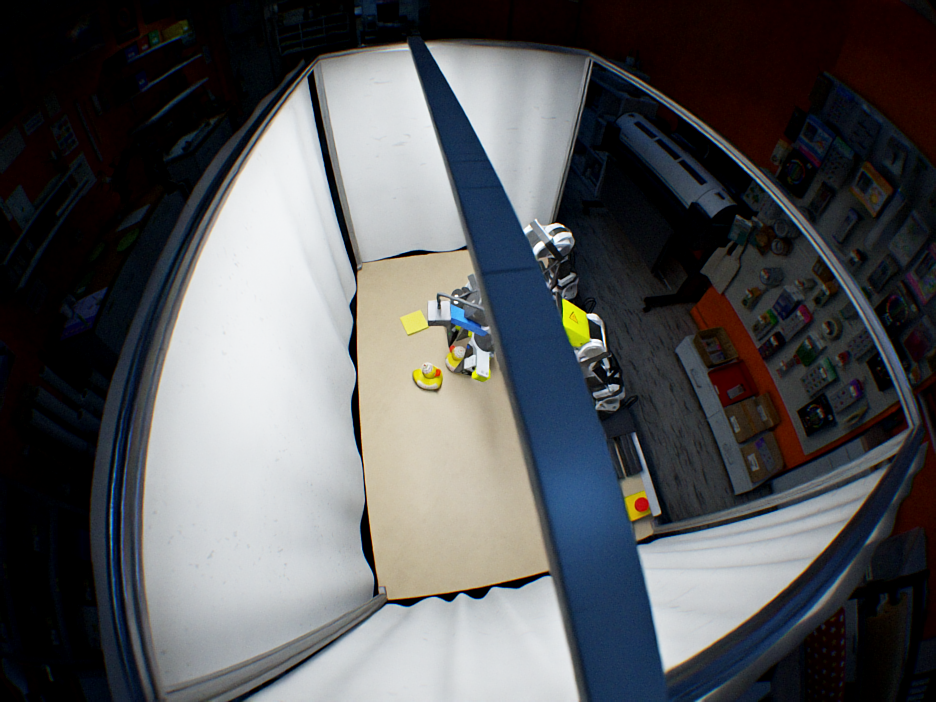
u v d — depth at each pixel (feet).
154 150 4.666
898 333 2.456
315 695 0.625
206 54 8.250
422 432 3.200
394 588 2.434
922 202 1.468
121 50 3.564
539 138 3.320
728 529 1.708
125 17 2.924
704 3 4.716
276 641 0.887
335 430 2.446
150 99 5.838
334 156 2.949
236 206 1.272
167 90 6.441
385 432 3.179
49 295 3.390
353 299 7.807
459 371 2.409
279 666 0.674
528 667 0.787
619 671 0.291
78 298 3.991
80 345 3.767
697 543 1.706
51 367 3.286
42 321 3.190
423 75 1.343
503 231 0.693
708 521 1.970
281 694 0.579
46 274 3.249
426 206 3.866
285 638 0.957
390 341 3.712
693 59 6.254
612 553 0.383
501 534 2.732
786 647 0.296
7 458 1.749
